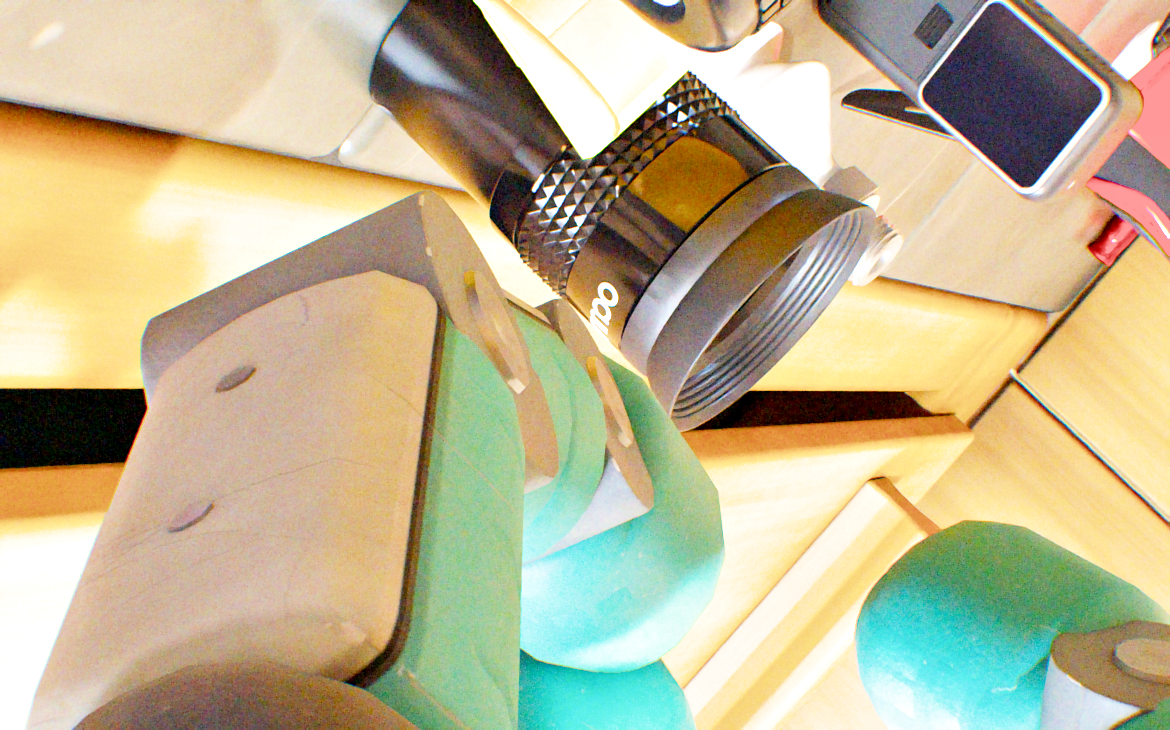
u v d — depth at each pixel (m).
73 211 0.284
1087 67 0.413
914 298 0.715
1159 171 0.710
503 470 0.111
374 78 0.318
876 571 0.792
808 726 0.993
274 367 0.109
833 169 0.419
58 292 0.297
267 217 0.328
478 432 0.110
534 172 0.304
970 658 0.176
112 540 0.099
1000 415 0.964
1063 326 0.953
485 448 0.110
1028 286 0.848
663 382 0.300
